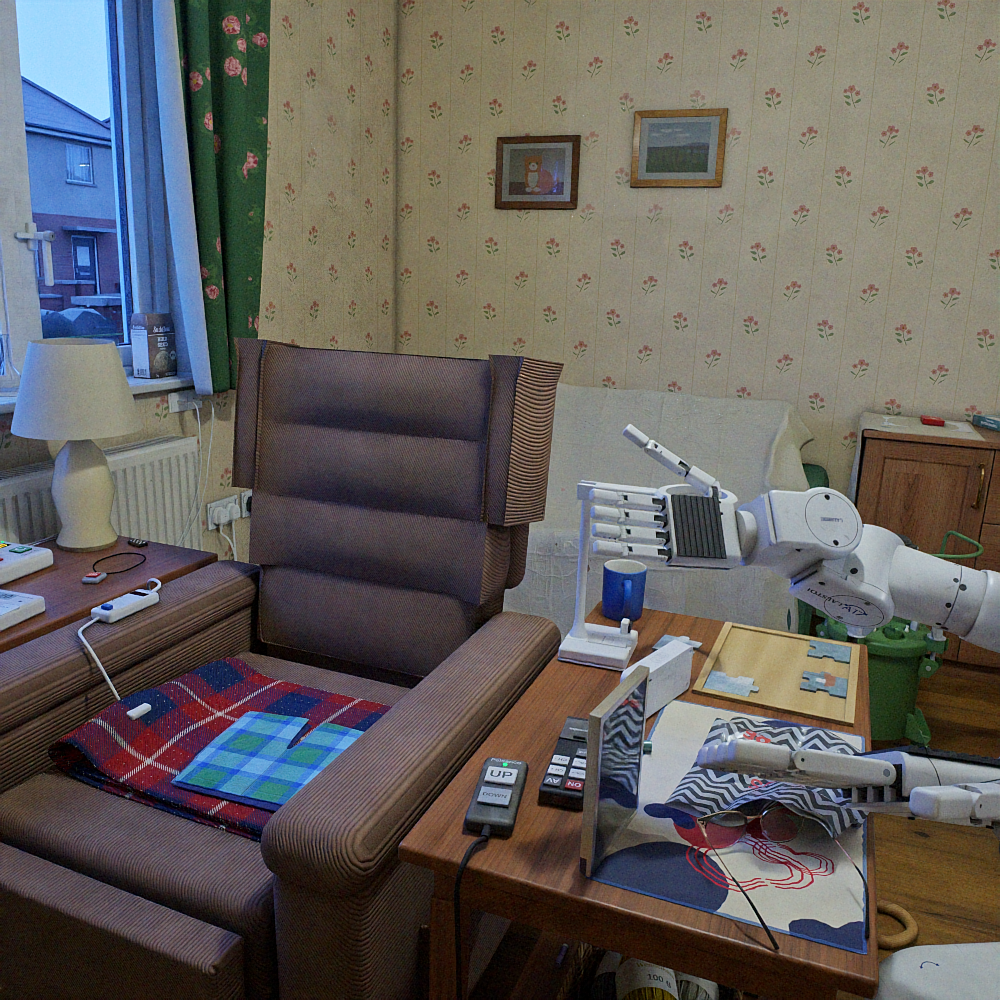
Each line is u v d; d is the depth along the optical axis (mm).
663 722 1195
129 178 2454
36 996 1087
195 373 2412
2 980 1112
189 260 2318
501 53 3280
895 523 2719
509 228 3427
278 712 1451
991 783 393
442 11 3328
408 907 1083
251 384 1684
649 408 3068
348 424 1640
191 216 2285
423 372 1565
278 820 967
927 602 924
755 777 1051
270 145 2776
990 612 899
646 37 3074
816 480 2870
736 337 3195
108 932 996
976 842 1934
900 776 439
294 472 1685
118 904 1035
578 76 3194
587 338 3409
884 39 2798
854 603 940
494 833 935
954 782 435
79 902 1034
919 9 2741
